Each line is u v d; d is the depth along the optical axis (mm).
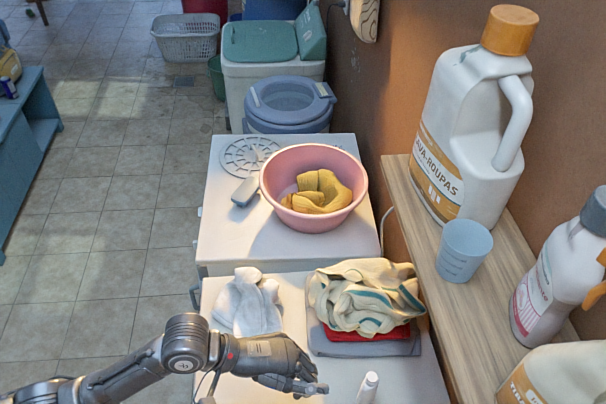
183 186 2729
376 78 1534
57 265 2303
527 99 545
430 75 1056
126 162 2870
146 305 2152
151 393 1864
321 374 1033
